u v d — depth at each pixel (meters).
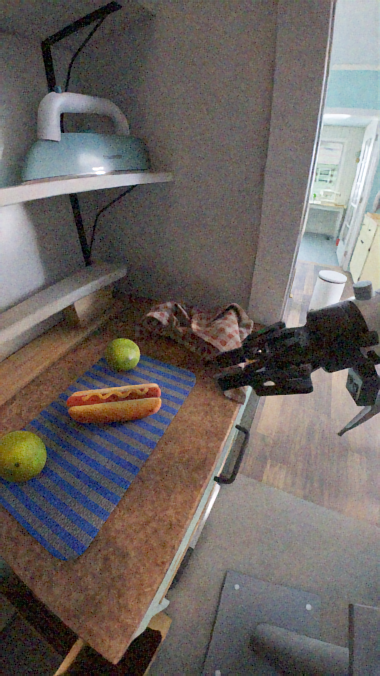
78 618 0.184
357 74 1.945
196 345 0.522
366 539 0.832
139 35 0.345
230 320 0.487
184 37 0.323
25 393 0.432
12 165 0.409
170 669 0.569
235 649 0.600
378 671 0.155
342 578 0.737
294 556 0.827
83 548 0.235
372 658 0.166
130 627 0.180
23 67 0.344
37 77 0.374
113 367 0.439
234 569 0.812
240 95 0.351
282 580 0.764
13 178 0.421
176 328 0.509
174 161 0.477
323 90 0.294
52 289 0.523
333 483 1.048
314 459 1.158
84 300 0.562
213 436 0.353
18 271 0.498
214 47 0.318
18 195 0.239
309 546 0.849
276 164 0.384
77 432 0.360
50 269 0.572
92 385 0.441
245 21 0.276
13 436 0.279
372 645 0.176
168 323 0.526
